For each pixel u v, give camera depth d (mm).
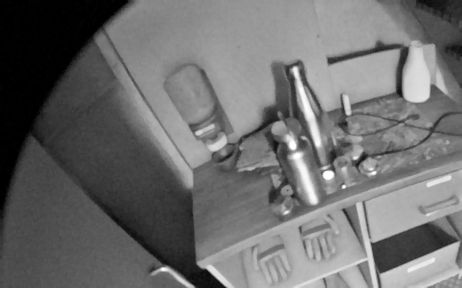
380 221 858
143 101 753
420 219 917
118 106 759
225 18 526
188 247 1539
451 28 891
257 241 742
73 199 288
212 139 762
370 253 1022
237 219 756
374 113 869
